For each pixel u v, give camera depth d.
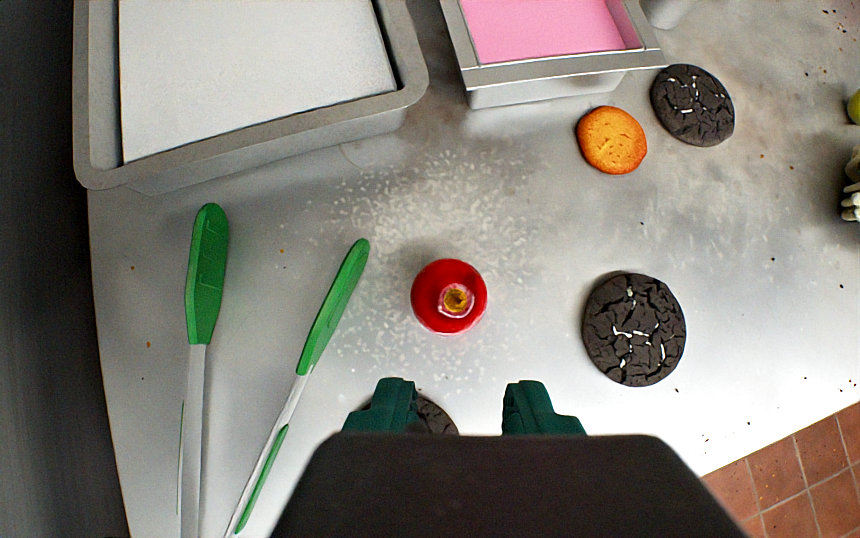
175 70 0.321
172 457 0.294
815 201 0.373
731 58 0.402
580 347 0.329
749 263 0.354
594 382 0.324
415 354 0.321
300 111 0.318
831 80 0.408
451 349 0.324
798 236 0.363
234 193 0.339
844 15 0.434
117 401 0.299
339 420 0.308
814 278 0.355
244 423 0.303
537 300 0.335
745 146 0.379
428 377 0.318
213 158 0.304
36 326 0.291
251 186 0.341
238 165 0.328
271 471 0.297
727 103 0.368
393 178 0.349
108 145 0.296
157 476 0.290
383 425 0.095
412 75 0.297
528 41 0.338
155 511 0.284
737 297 0.346
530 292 0.336
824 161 0.384
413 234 0.340
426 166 0.353
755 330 0.341
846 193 0.378
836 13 0.433
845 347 0.343
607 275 0.343
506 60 0.332
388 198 0.345
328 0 0.342
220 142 0.279
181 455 0.265
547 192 0.355
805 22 0.424
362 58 0.331
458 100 0.368
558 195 0.355
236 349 0.314
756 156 0.378
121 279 0.319
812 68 0.410
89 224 0.327
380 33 0.340
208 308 0.298
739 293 0.347
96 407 0.335
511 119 0.367
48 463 0.269
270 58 0.327
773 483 1.174
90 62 0.290
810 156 0.384
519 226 0.347
